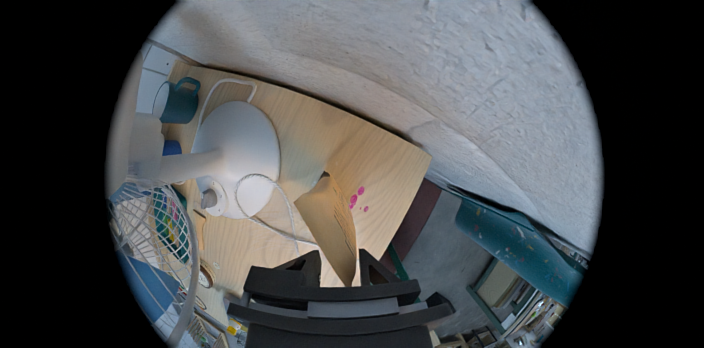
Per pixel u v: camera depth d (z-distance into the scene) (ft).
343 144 0.857
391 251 3.224
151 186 0.234
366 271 0.337
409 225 4.112
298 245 0.930
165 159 0.330
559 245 1.791
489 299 3.489
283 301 0.221
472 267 4.533
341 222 0.428
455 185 2.021
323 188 0.451
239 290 0.984
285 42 0.378
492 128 0.339
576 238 0.288
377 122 0.987
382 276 0.325
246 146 0.745
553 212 0.428
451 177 1.542
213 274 0.933
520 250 1.067
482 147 0.497
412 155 0.880
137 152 0.166
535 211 0.657
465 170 0.947
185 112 0.657
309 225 0.316
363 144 0.862
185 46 0.395
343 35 0.287
